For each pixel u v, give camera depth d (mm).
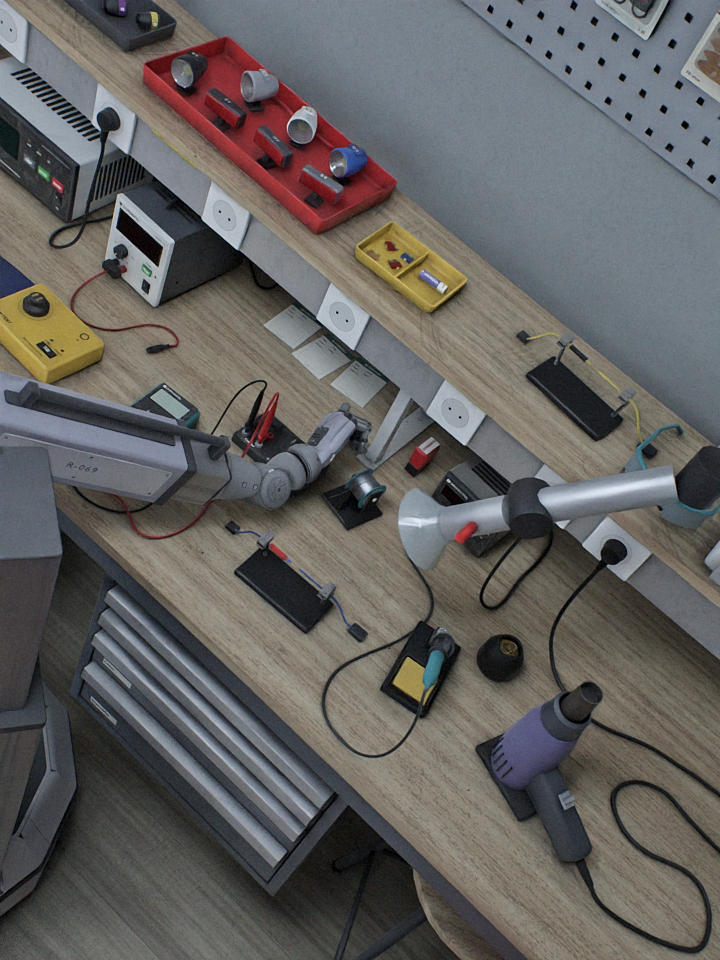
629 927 1618
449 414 1749
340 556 1840
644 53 1598
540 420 1688
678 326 1793
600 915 1620
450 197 1933
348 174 1820
